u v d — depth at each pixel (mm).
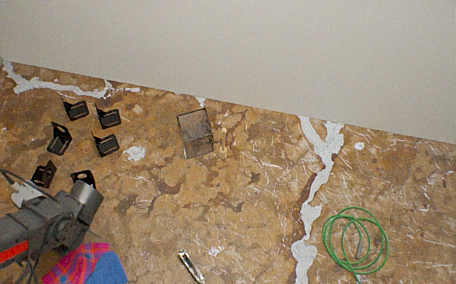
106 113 1098
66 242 691
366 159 1053
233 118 1105
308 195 999
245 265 911
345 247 937
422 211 986
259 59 976
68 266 895
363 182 1021
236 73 1031
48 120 1085
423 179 1029
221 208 976
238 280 894
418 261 925
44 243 655
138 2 910
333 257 918
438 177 1033
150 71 1092
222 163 1036
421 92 958
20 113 1094
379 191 1009
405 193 1009
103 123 1082
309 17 851
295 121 1106
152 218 959
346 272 909
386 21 822
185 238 937
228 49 970
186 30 948
